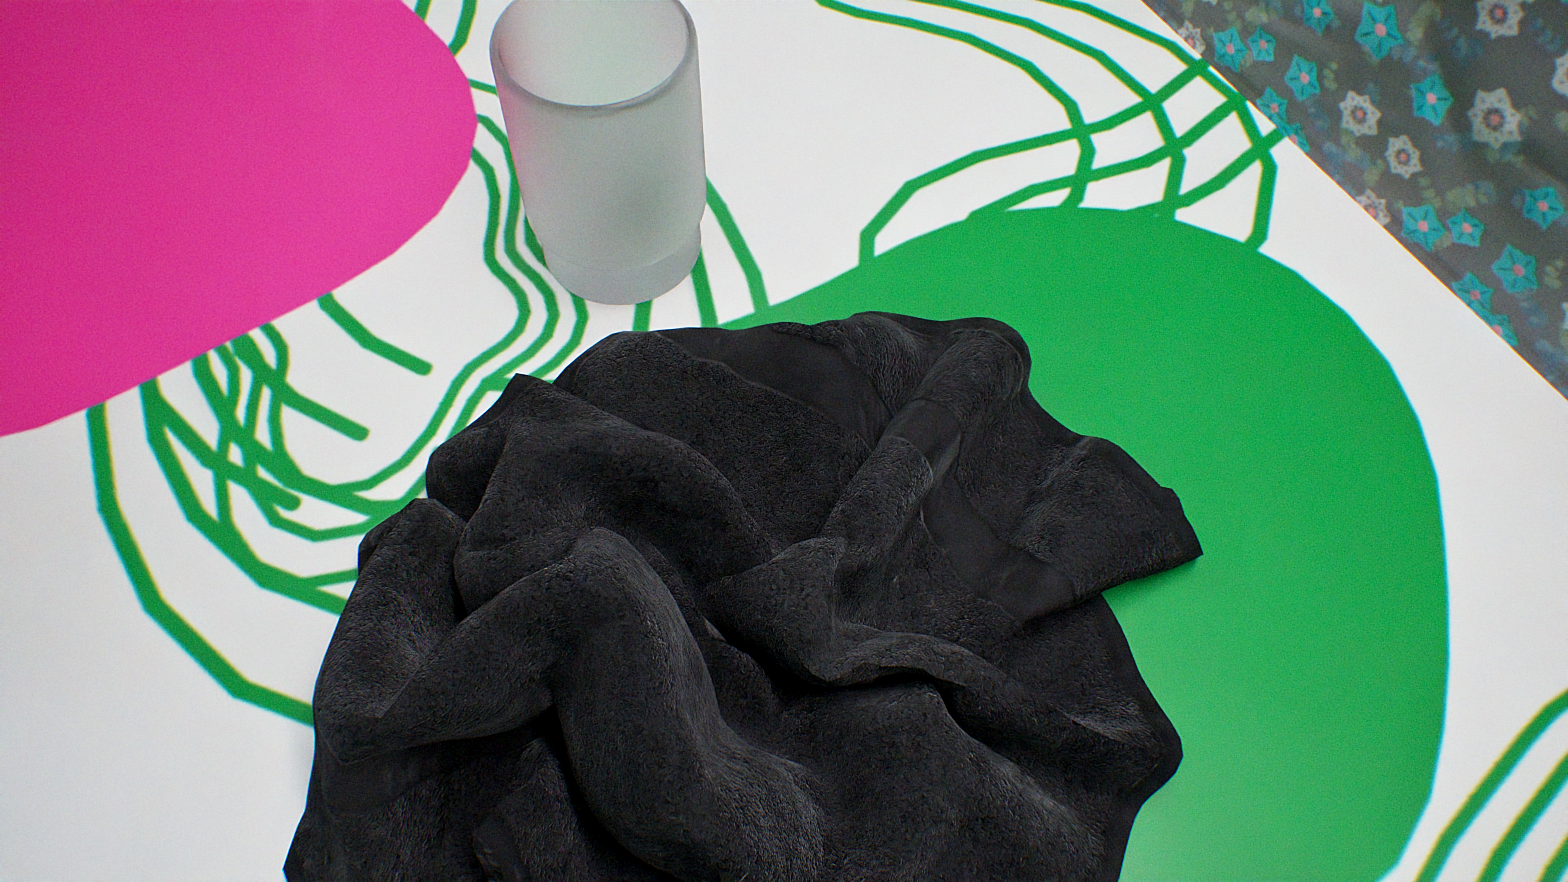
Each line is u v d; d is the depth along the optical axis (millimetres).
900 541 411
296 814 383
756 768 356
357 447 452
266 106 542
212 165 523
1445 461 455
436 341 477
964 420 422
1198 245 507
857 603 404
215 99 544
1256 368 475
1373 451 456
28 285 489
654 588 355
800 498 431
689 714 346
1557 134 427
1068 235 509
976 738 383
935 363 462
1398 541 437
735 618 392
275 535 433
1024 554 411
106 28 566
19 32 564
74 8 573
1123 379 472
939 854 354
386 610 369
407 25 570
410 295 489
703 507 404
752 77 555
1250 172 529
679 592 401
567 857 366
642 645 329
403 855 358
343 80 551
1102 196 520
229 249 500
